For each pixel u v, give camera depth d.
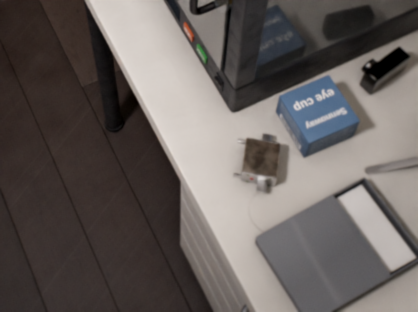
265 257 0.979
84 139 1.930
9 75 2.036
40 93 2.004
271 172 1.014
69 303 1.730
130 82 1.150
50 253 1.789
